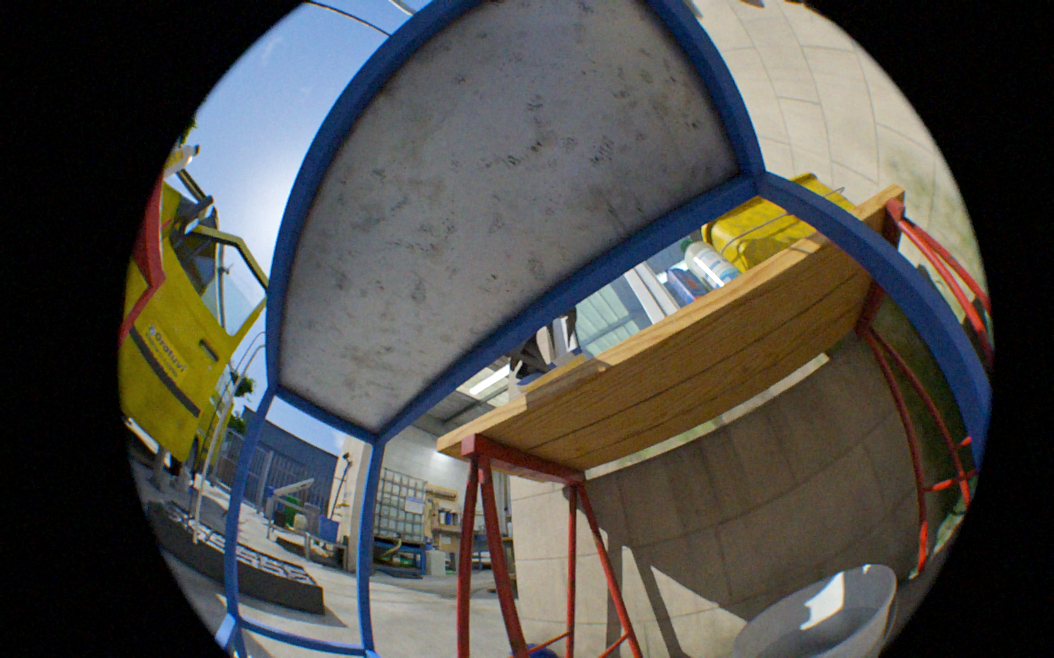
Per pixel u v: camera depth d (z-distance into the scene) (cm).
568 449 55.5
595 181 20.0
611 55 10.0
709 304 29.4
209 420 99.2
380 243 21.2
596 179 19.9
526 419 42.7
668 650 29.9
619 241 25.2
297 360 30.5
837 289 25.8
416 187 17.9
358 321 28.0
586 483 68.5
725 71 8.1
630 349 34.1
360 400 41.3
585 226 23.7
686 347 33.1
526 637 49.5
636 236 24.0
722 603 31.6
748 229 38.8
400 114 11.9
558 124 15.6
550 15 6.5
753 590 29.1
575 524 60.5
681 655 27.2
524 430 45.8
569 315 60.3
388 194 17.6
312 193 13.7
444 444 50.4
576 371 38.2
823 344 38.6
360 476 219.0
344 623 40.5
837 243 10.4
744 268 41.8
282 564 47.2
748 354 36.6
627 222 23.5
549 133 16.2
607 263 24.8
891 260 5.1
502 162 17.8
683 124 15.0
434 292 27.2
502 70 10.9
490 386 508.8
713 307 28.8
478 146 16.3
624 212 22.7
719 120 13.9
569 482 64.5
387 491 288.8
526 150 17.2
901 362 19.9
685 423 54.3
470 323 31.5
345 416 45.3
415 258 23.5
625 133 16.3
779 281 24.8
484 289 28.0
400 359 34.5
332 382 36.2
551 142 16.9
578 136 16.5
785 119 36.5
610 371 35.1
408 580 189.6
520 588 62.3
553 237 24.3
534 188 20.1
